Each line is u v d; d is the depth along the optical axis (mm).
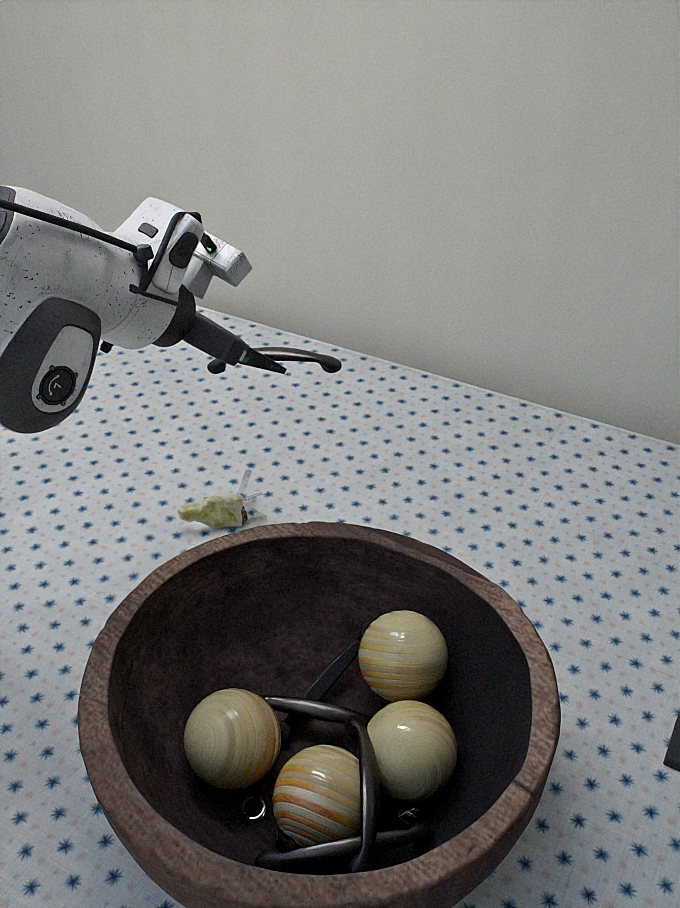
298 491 1173
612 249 1219
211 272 798
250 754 726
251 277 1579
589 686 918
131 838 620
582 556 1075
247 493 1169
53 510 1140
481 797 731
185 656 843
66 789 821
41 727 875
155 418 1308
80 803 809
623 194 1172
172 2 1360
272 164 1427
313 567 890
